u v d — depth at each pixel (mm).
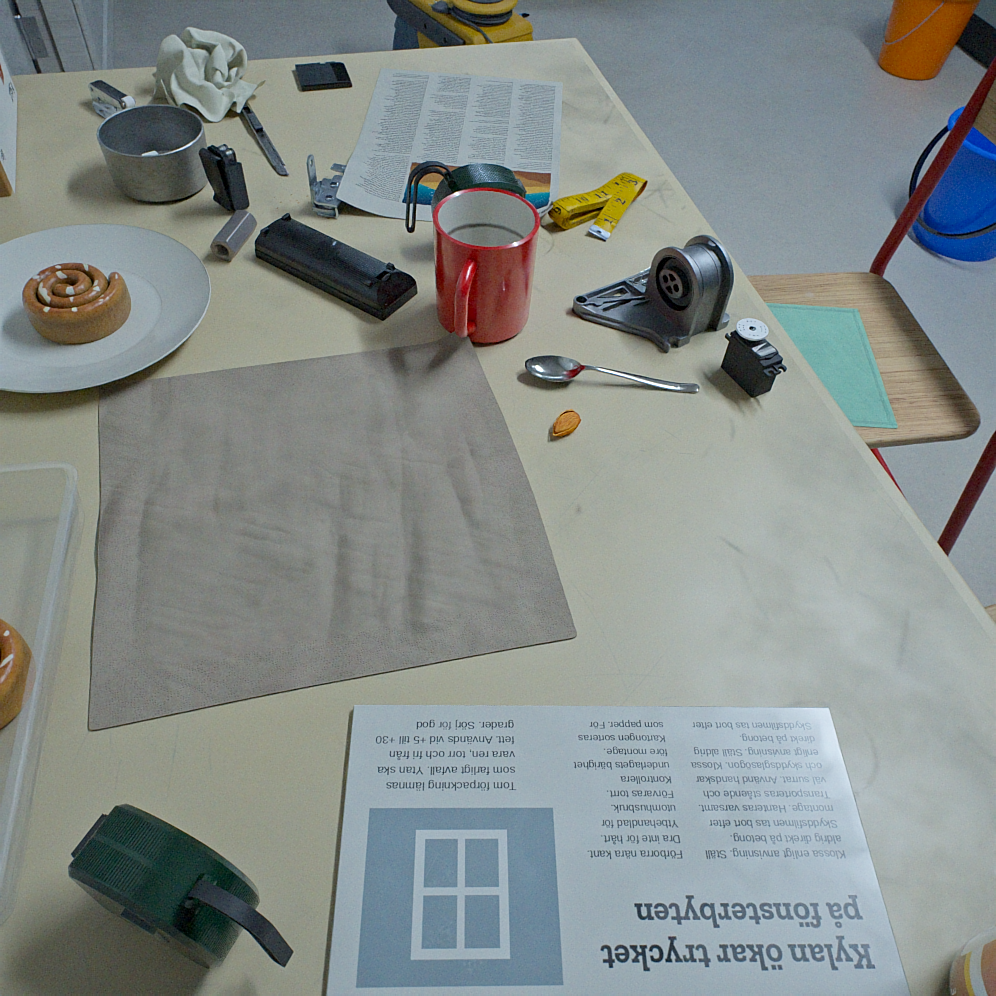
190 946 375
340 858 448
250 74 982
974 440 1717
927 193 1201
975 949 406
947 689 531
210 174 783
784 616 559
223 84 916
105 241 751
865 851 462
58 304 665
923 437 1075
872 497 627
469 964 420
